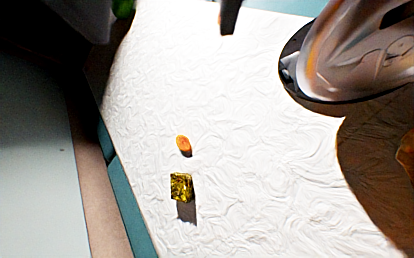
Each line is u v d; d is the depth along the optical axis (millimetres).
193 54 287
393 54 102
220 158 213
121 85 445
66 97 619
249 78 210
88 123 573
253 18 225
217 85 240
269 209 166
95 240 287
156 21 396
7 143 317
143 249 266
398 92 128
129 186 326
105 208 350
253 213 175
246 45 223
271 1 214
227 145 210
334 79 121
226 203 195
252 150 189
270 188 170
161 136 296
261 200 173
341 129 144
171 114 291
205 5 294
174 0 364
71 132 477
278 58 184
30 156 326
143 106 354
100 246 285
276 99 184
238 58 227
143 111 350
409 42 96
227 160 206
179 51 314
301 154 159
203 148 233
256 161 184
